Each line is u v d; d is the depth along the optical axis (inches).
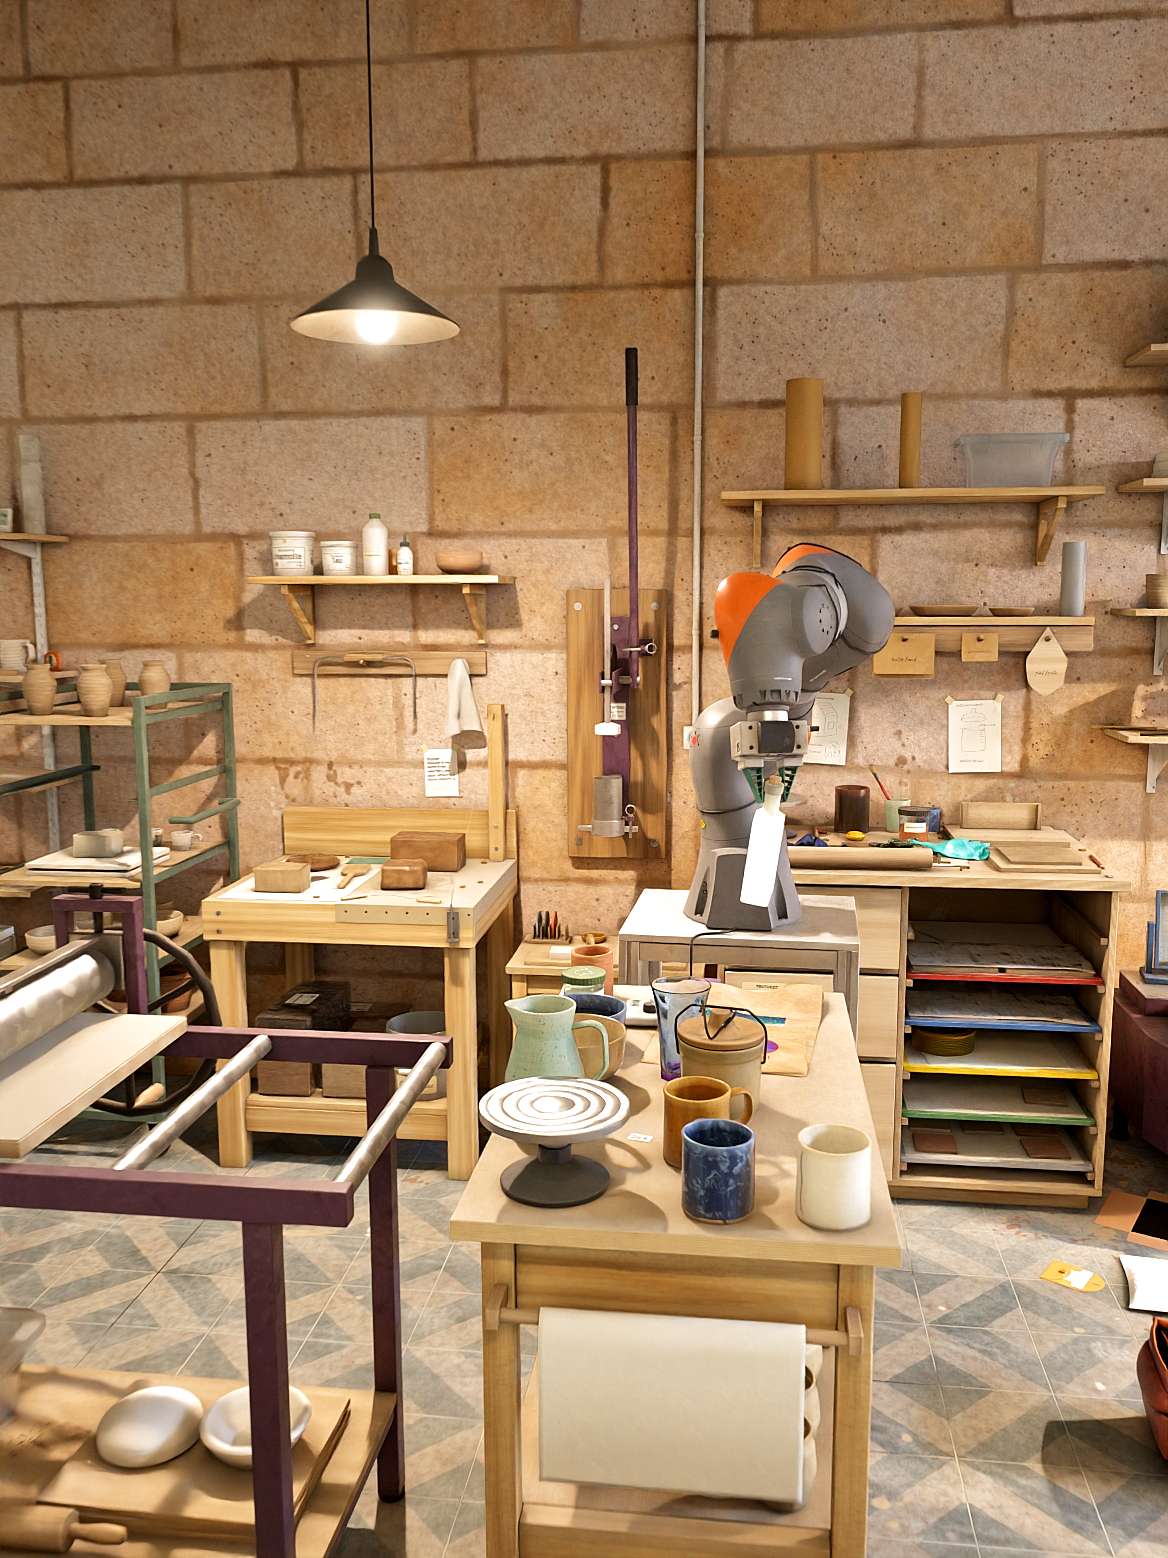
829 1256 54.59
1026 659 134.88
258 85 146.81
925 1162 128.67
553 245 145.14
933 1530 84.31
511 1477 61.10
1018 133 137.32
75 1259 119.32
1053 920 145.03
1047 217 138.12
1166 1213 127.37
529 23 142.08
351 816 155.99
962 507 143.38
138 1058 77.79
